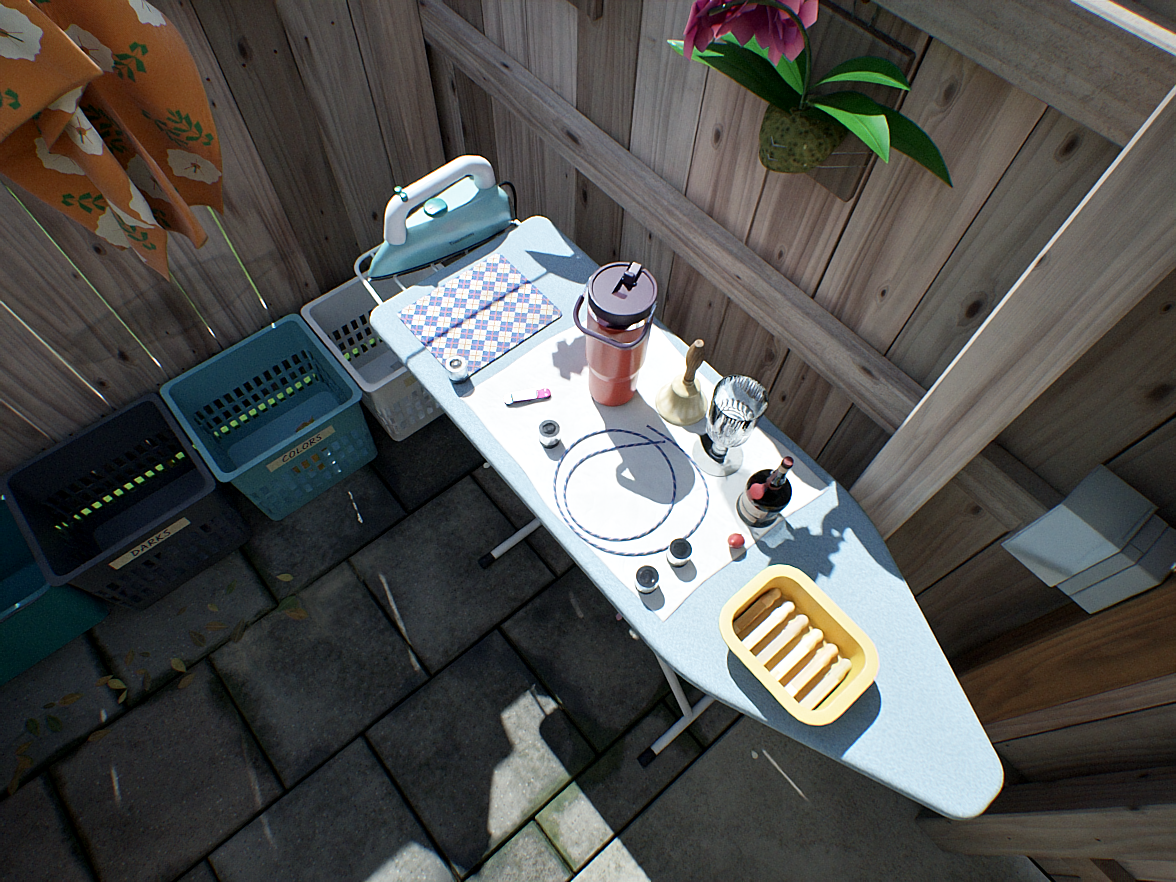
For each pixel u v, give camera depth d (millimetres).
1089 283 643
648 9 1042
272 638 1830
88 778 1672
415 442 2101
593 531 1037
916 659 960
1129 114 623
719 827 1645
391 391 1879
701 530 1041
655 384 1158
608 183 1306
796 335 1138
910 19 722
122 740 1711
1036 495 955
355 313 2047
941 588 1284
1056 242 645
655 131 1183
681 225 1208
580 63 1234
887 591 1003
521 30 1313
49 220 1389
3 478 1675
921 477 964
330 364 1850
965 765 899
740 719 1758
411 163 1762
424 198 1199
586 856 1614
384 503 2009
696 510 1056
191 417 1883
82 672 1783
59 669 1786
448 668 1801
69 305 1534
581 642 1837
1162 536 800
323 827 1632
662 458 1095
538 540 1966
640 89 1153
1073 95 648
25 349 1538
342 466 1986
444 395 1143
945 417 869
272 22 1405
